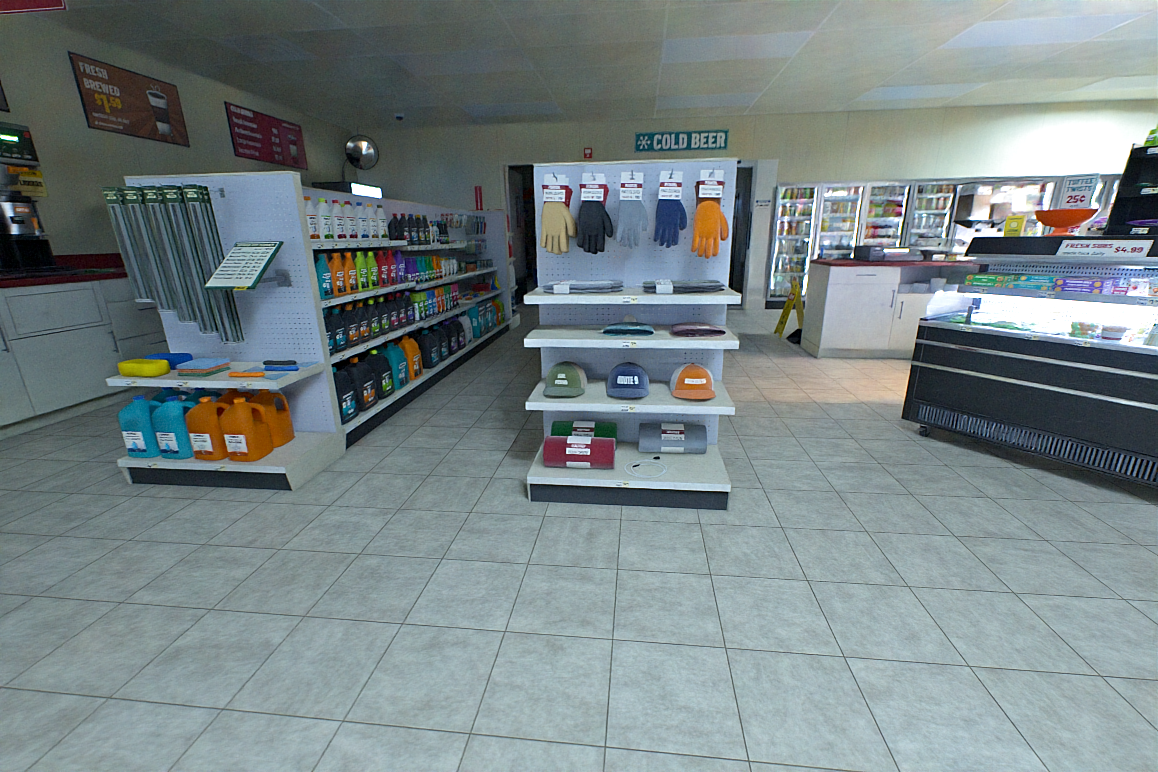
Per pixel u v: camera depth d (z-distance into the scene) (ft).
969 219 14.264
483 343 16.970
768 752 3.676
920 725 3.860
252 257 7.140
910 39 13.993
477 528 6.553
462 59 15.032
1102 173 21.681
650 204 6.970
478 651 4.608
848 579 5.492
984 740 3.740
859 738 3.768
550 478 6.928
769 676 4.305
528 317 23.509
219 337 8.324
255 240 7.759
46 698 4.195
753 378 13.131
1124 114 20.981
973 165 22.126
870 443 9.004
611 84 17.778
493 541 6.269
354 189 21.428
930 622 4.873
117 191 7.287
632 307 7.419
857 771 3.538
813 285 15.537
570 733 3.837
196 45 13.691
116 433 9.983
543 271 7.408
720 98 19.787
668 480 6.784
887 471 7.947
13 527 6.729
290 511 7.027
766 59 15.441
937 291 14.763
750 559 5.852
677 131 23.009
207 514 6.981
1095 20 12.865
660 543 6.179
